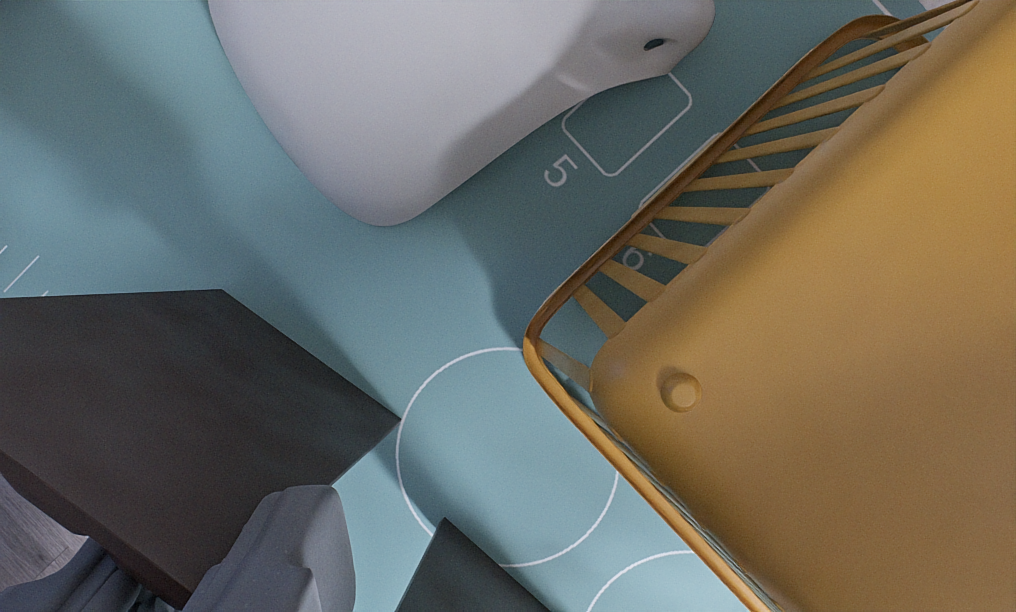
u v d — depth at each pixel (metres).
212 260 0.216
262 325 0.210
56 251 0.220
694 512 0.133
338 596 0.114
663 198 0.196
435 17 0.166
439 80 0.174
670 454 0.127
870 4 0.193
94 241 0.219
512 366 0.210
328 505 0.114
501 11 0.168
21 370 0.115
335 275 0.213
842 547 0.124
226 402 0.150
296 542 0.102
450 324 0.210
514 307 0.208
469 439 0.212
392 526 0.217
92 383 0.124
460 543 0.207
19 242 0.221
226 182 0.214
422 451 0.214
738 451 0.124
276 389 0.174
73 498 0.096
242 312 0.209
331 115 0.185
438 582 0.178
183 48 0.212
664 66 0.182
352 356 0.214
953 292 0.119
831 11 0.194
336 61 0.176
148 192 0.216
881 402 0.121
